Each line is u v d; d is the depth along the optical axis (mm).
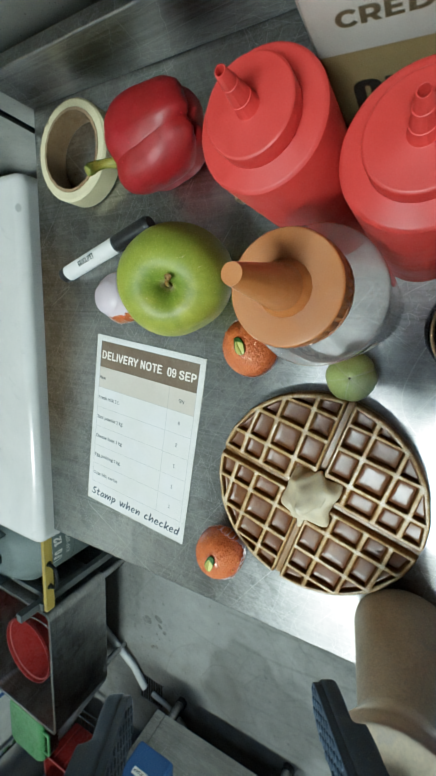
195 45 315
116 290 341
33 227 476
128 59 335
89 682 1544
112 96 367
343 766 123
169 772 1265
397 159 115
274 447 314
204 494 378
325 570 313
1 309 503
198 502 384
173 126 273
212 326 347
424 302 261
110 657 1698
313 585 317
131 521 436
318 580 314
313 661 1302
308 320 130
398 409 279
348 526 297
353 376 261
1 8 315
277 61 128
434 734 193
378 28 126
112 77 361
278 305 122
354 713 204
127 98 279
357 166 130
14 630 1548
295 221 188
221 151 142
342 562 304
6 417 533
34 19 325
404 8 117
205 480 375
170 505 401
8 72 358
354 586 302
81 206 400
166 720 1513
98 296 352
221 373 349
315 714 158
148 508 417
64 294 439
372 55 139
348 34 130
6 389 523
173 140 278
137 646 1748
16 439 528
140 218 351
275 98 130
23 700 1535
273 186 146
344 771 122
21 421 516
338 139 150
